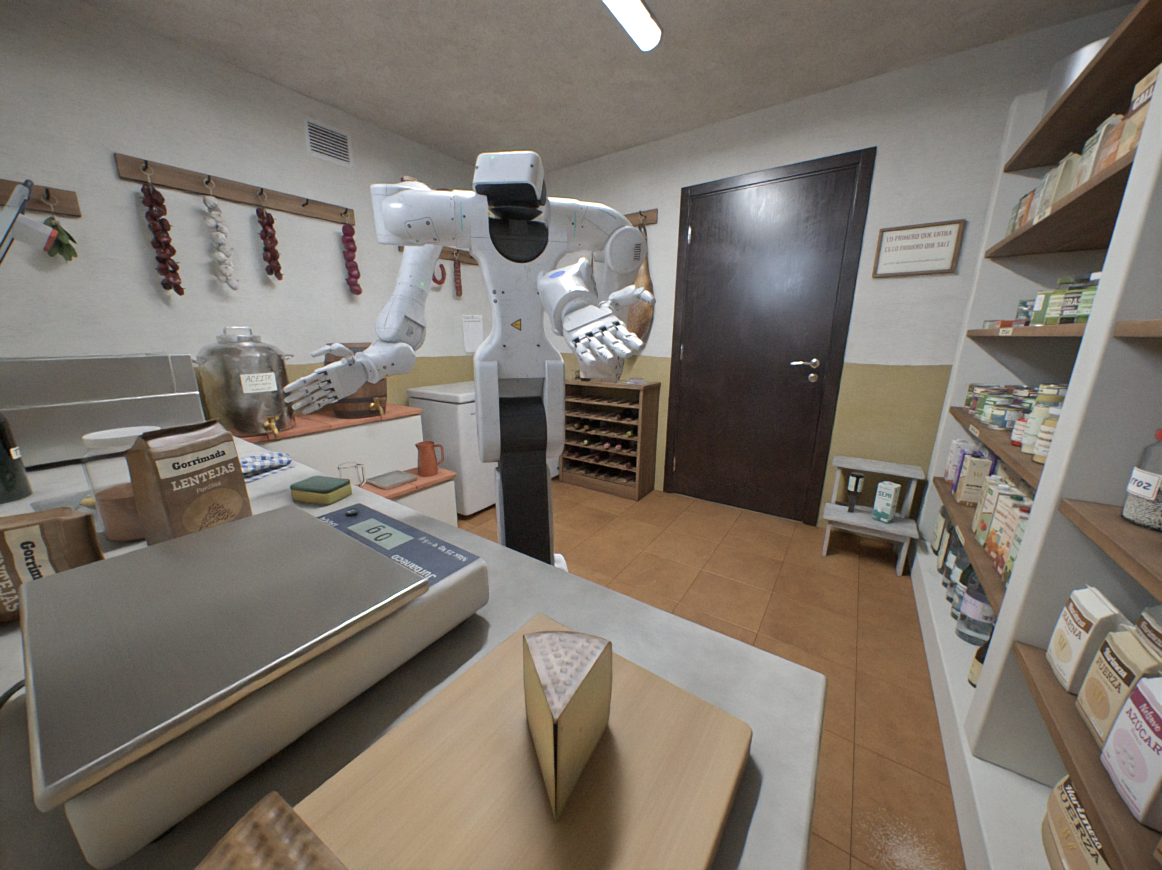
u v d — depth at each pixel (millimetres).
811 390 2458
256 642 291
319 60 1888
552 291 636
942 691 1282
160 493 531
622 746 293
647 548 2333
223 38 1735
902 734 1230
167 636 297
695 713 319
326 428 2057
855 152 2108
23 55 1441
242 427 1792
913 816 1017
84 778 203
